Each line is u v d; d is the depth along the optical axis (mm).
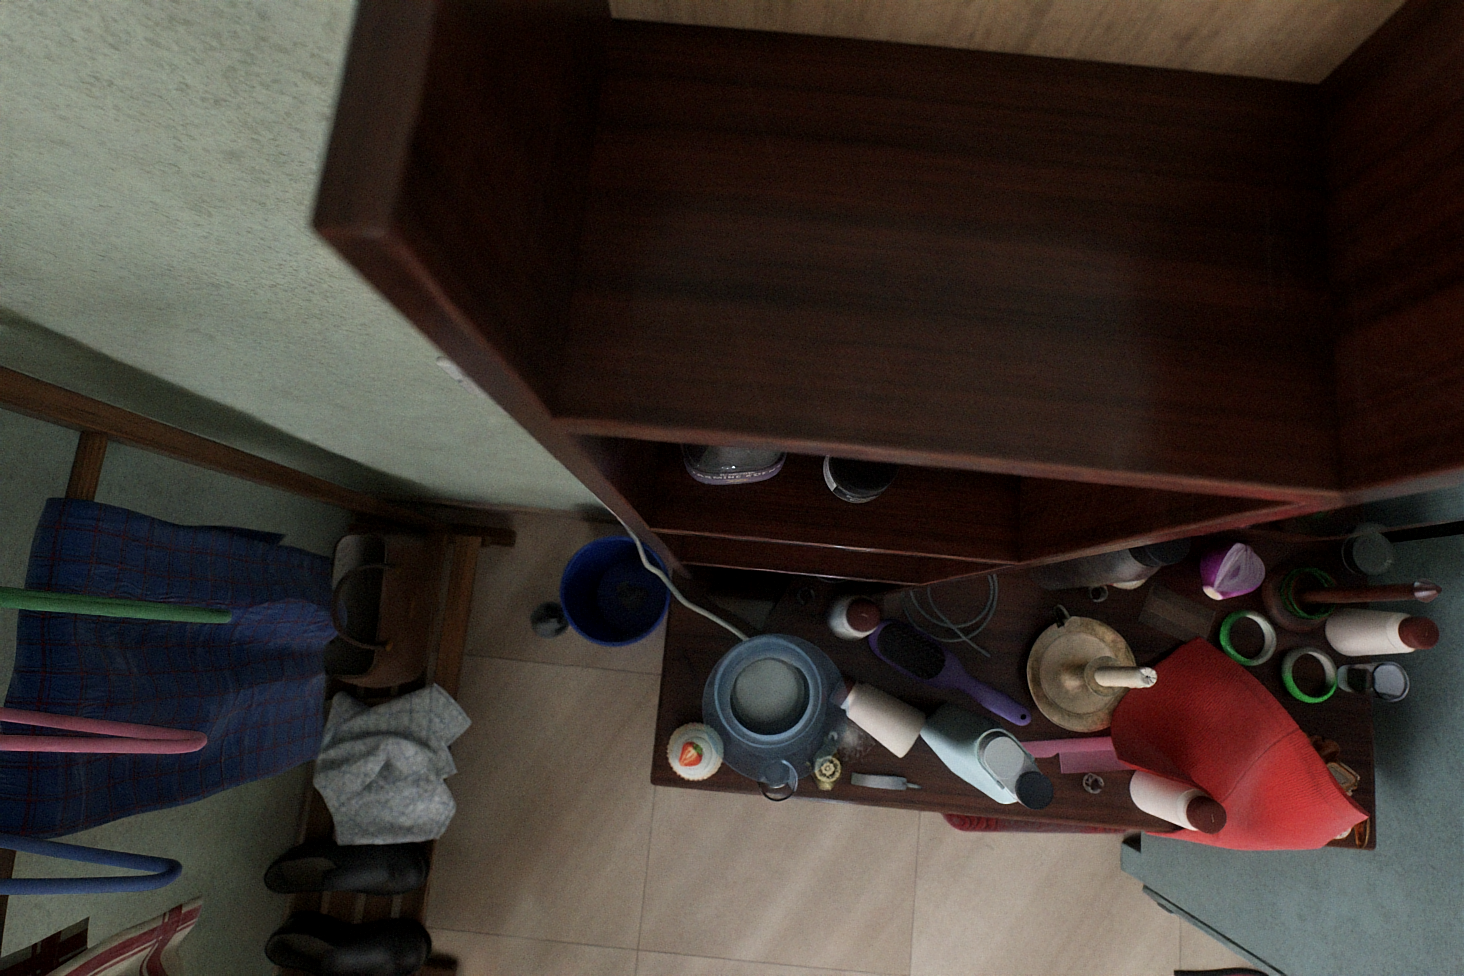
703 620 908
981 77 223
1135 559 691
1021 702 892
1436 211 178
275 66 298
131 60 300
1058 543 384
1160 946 1528
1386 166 195
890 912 1540
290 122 334
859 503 445
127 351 719
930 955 1526
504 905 1542
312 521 1446
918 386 207
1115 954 1526
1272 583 904
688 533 443
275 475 992
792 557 680
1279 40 209
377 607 1417
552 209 184
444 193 123
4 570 837
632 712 1607
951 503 445
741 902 1544
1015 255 213
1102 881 1550
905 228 214
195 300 566
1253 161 218
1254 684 866
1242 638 904
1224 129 220
